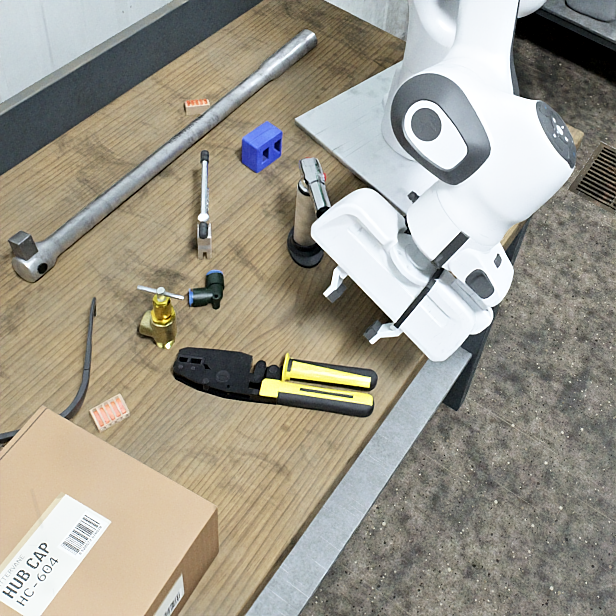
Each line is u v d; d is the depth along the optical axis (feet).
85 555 2.399
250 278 3.578
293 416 3.173
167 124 4.135
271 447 3.075
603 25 8.975
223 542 2.819
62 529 2.437
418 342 2.964
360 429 3.180
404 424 5.406
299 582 4.646
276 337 3.399
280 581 4.634
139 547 2.436
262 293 3.535
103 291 3.419
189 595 2.672
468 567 5.584
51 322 3.284
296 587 4.625
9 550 2.376
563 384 6.687
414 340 2.968
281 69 4.457
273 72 4.418
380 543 5.600
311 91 4.476
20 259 3.323
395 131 2.721
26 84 3.931
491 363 6.716
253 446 3.067
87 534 2.438
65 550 2.399
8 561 2.356
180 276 3.529
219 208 3.818
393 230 2.902
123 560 2.405
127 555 2.416
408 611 5.335
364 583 5.409
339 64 4.671
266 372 3.246
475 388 6.534
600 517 5.970
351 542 5.575
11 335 3.219
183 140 3.954
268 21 4.839
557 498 6.017
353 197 2.921
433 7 3.721
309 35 4.645
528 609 5.460
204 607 2.673
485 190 2.650
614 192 8.325
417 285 2.913
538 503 5.969
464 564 5.593
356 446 3.132
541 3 3.483
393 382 3.342
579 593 5.582
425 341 2.955
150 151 3.992
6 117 3.608
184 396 3.159
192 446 3.030
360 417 3.214
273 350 3.355
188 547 2.458
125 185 3.702
